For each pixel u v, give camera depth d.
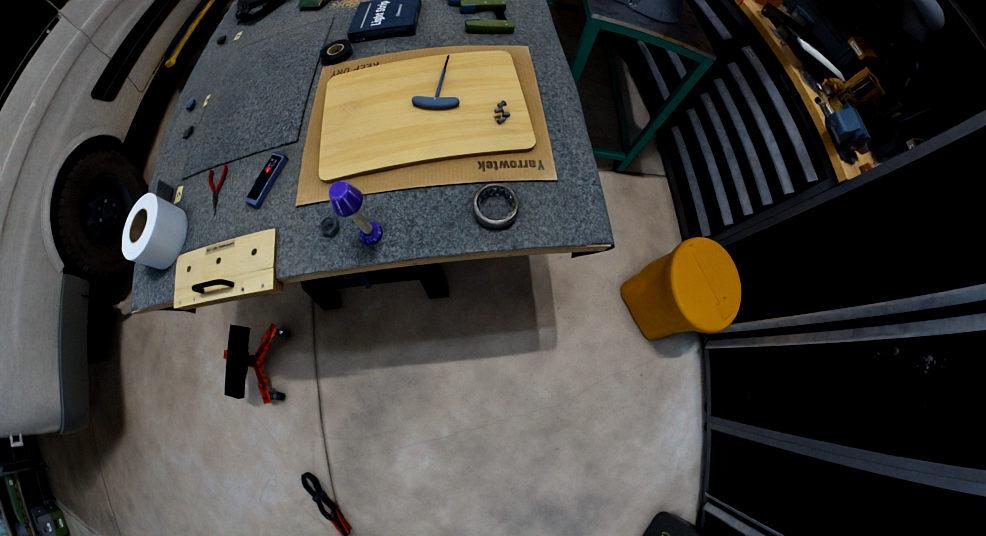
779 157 0.715
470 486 1.273
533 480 1.291
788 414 0.807
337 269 0.529
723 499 1.114
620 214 1.415
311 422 1.251
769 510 0.822
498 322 1.337
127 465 1.105
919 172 0.227
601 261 1.388
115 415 1.128
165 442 1.163
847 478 0.504
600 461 1.314
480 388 1.311
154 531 1.079
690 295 0.985
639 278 1.260
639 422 1.339
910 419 0.316
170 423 1.179
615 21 0.601
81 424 0.673
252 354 1.255
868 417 0.468
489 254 0.557
